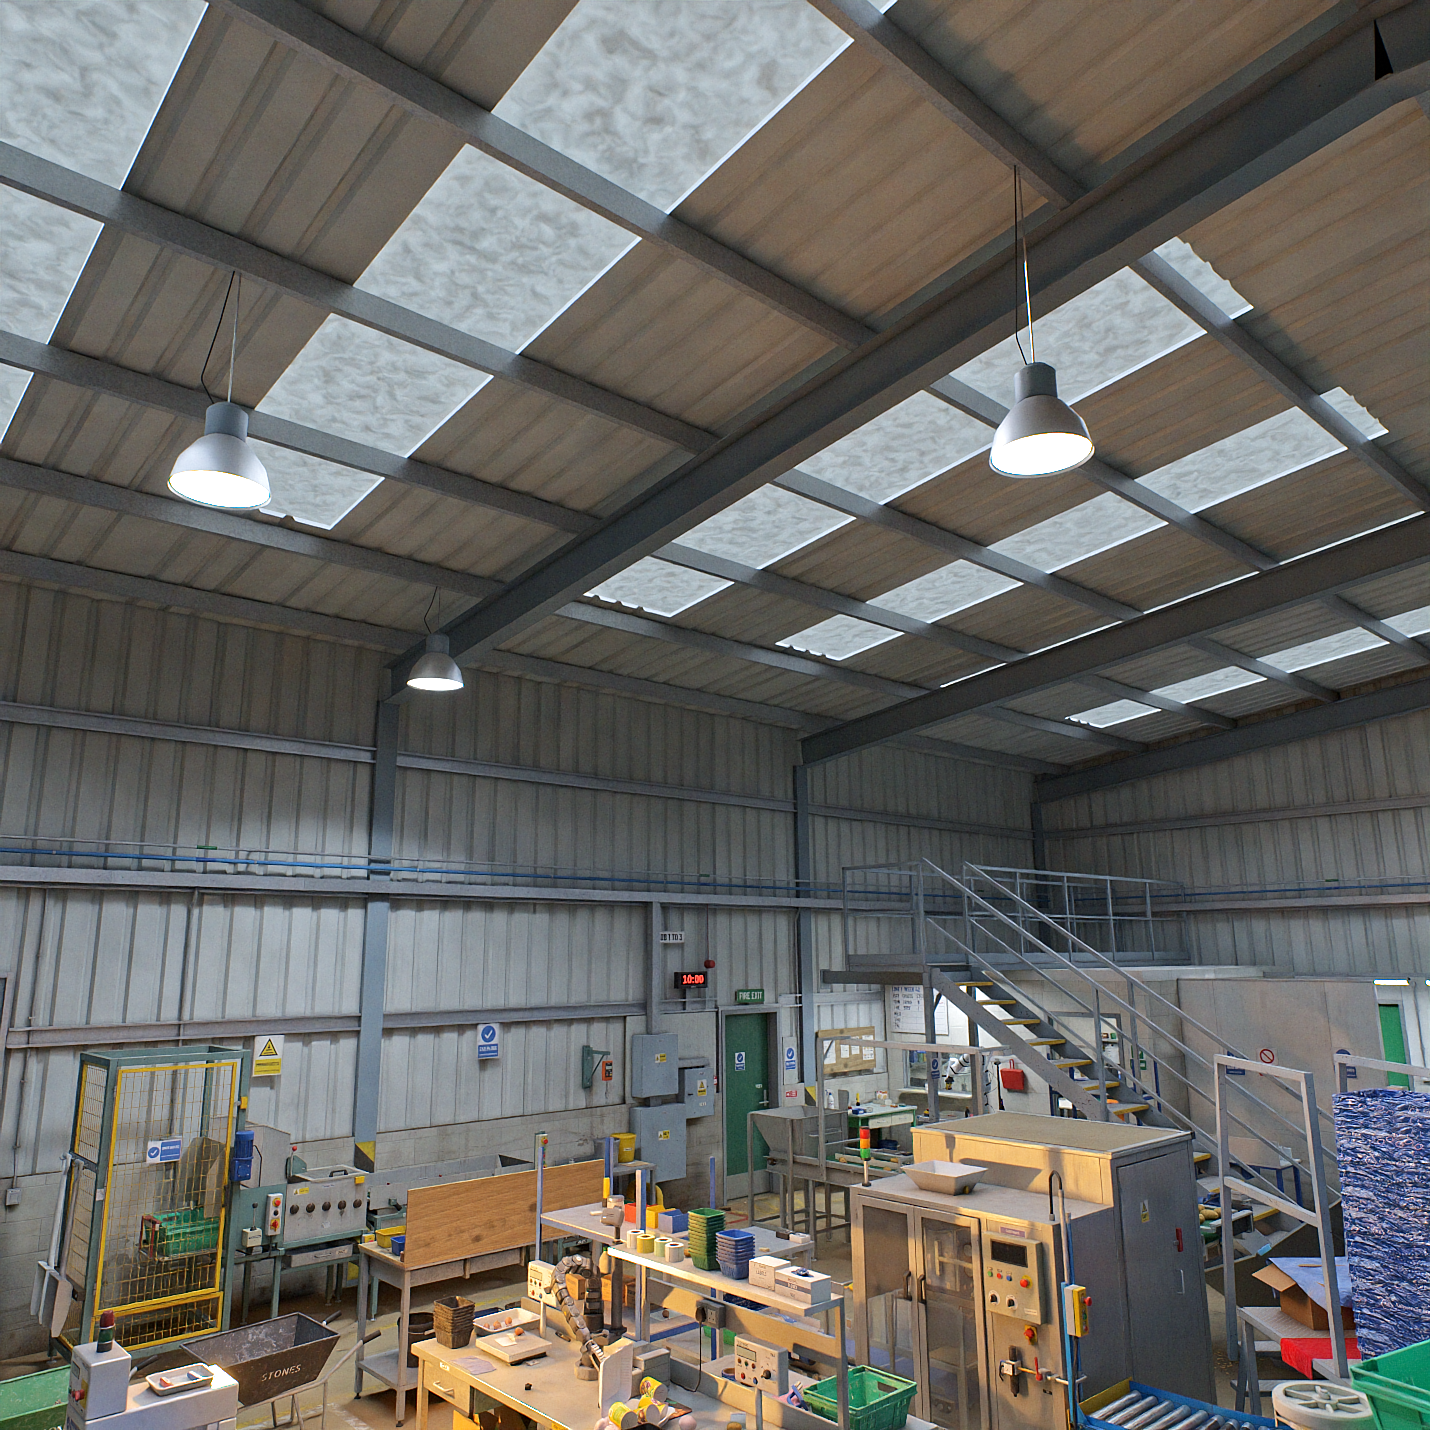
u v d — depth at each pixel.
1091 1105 10.033
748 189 5.296
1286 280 6.282
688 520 7.333
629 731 12.416
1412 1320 4.500
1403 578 10.950
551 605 8.483
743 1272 4.493
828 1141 10.475
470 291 5.830
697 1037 12.237
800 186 5.319
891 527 8.494
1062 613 11.076
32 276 5.454
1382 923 14.037
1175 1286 5.990
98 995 8.418
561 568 8.447
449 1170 9.618
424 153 4.900
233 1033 9.024
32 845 8.311
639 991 11.877
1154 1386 5.688
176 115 4.632
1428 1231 4.492
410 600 9.433
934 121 4.973
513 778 11.181
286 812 9.622
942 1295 6.409
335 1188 8.434
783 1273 4.284
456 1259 6.863
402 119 4.741
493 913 10.835
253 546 8.266
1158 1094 10.837
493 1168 9.916
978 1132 6.486
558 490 7.855
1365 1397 2.635
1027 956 12.927
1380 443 8.232
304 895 9.590
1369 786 14.390
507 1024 10.768
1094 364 6.973
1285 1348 5.200
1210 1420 5.007
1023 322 5.585
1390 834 14.108
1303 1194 11.194
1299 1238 6.957
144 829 8.836
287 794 9.654
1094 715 14.979
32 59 4.334
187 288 5.585
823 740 13.896
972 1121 6.911
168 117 4.642
